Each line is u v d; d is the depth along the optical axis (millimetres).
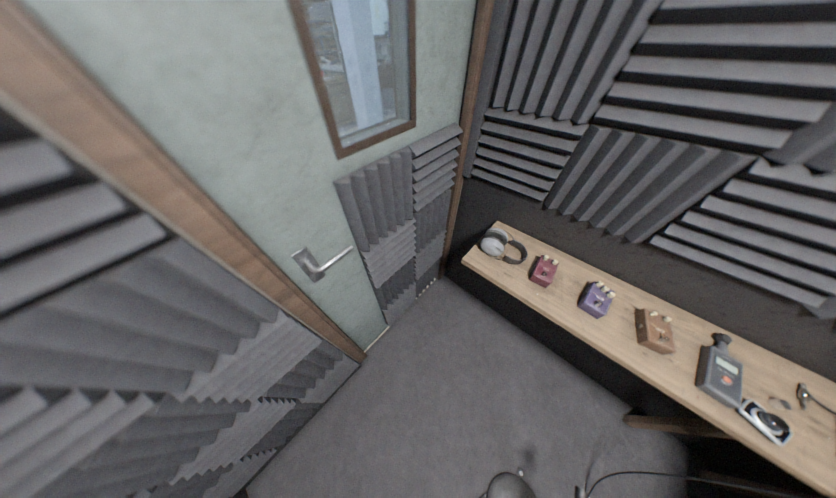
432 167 723
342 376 1055
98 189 211
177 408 407
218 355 440
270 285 461
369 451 989
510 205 872
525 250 794
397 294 1104
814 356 492
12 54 154
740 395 463
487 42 573
